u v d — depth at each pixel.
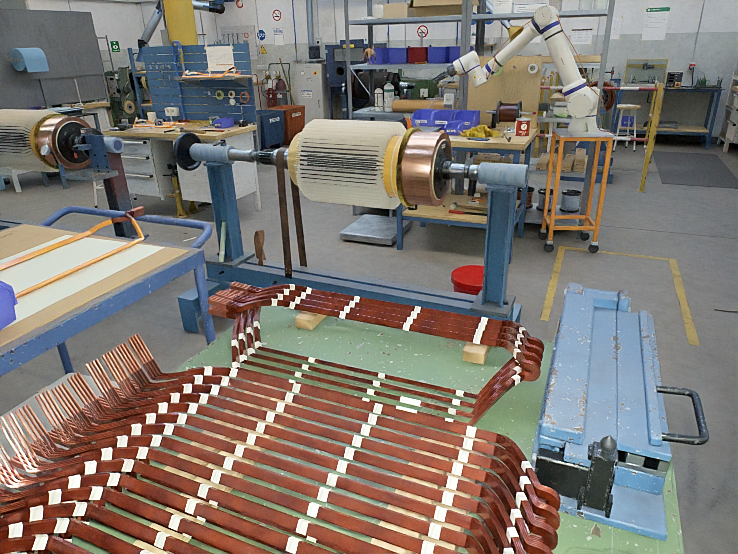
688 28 7.182
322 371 0.932
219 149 2.712
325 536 0.576
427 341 1.038
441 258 3.838
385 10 4.293
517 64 3.759
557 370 0.763
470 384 0.905
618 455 0.671
